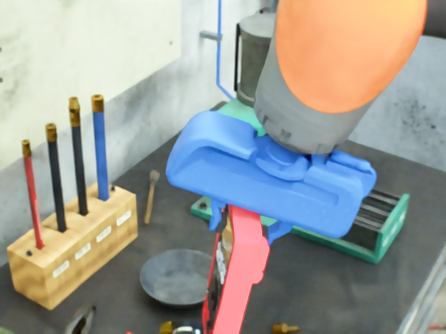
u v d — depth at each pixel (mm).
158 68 1621
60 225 1288
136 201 1550
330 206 748
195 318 1259
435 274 1453
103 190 1369
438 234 1460
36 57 1270
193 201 1553
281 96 658
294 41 623
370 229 1369
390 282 1338
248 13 1993
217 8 1842
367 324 1245
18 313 1254
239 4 1934
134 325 1241
